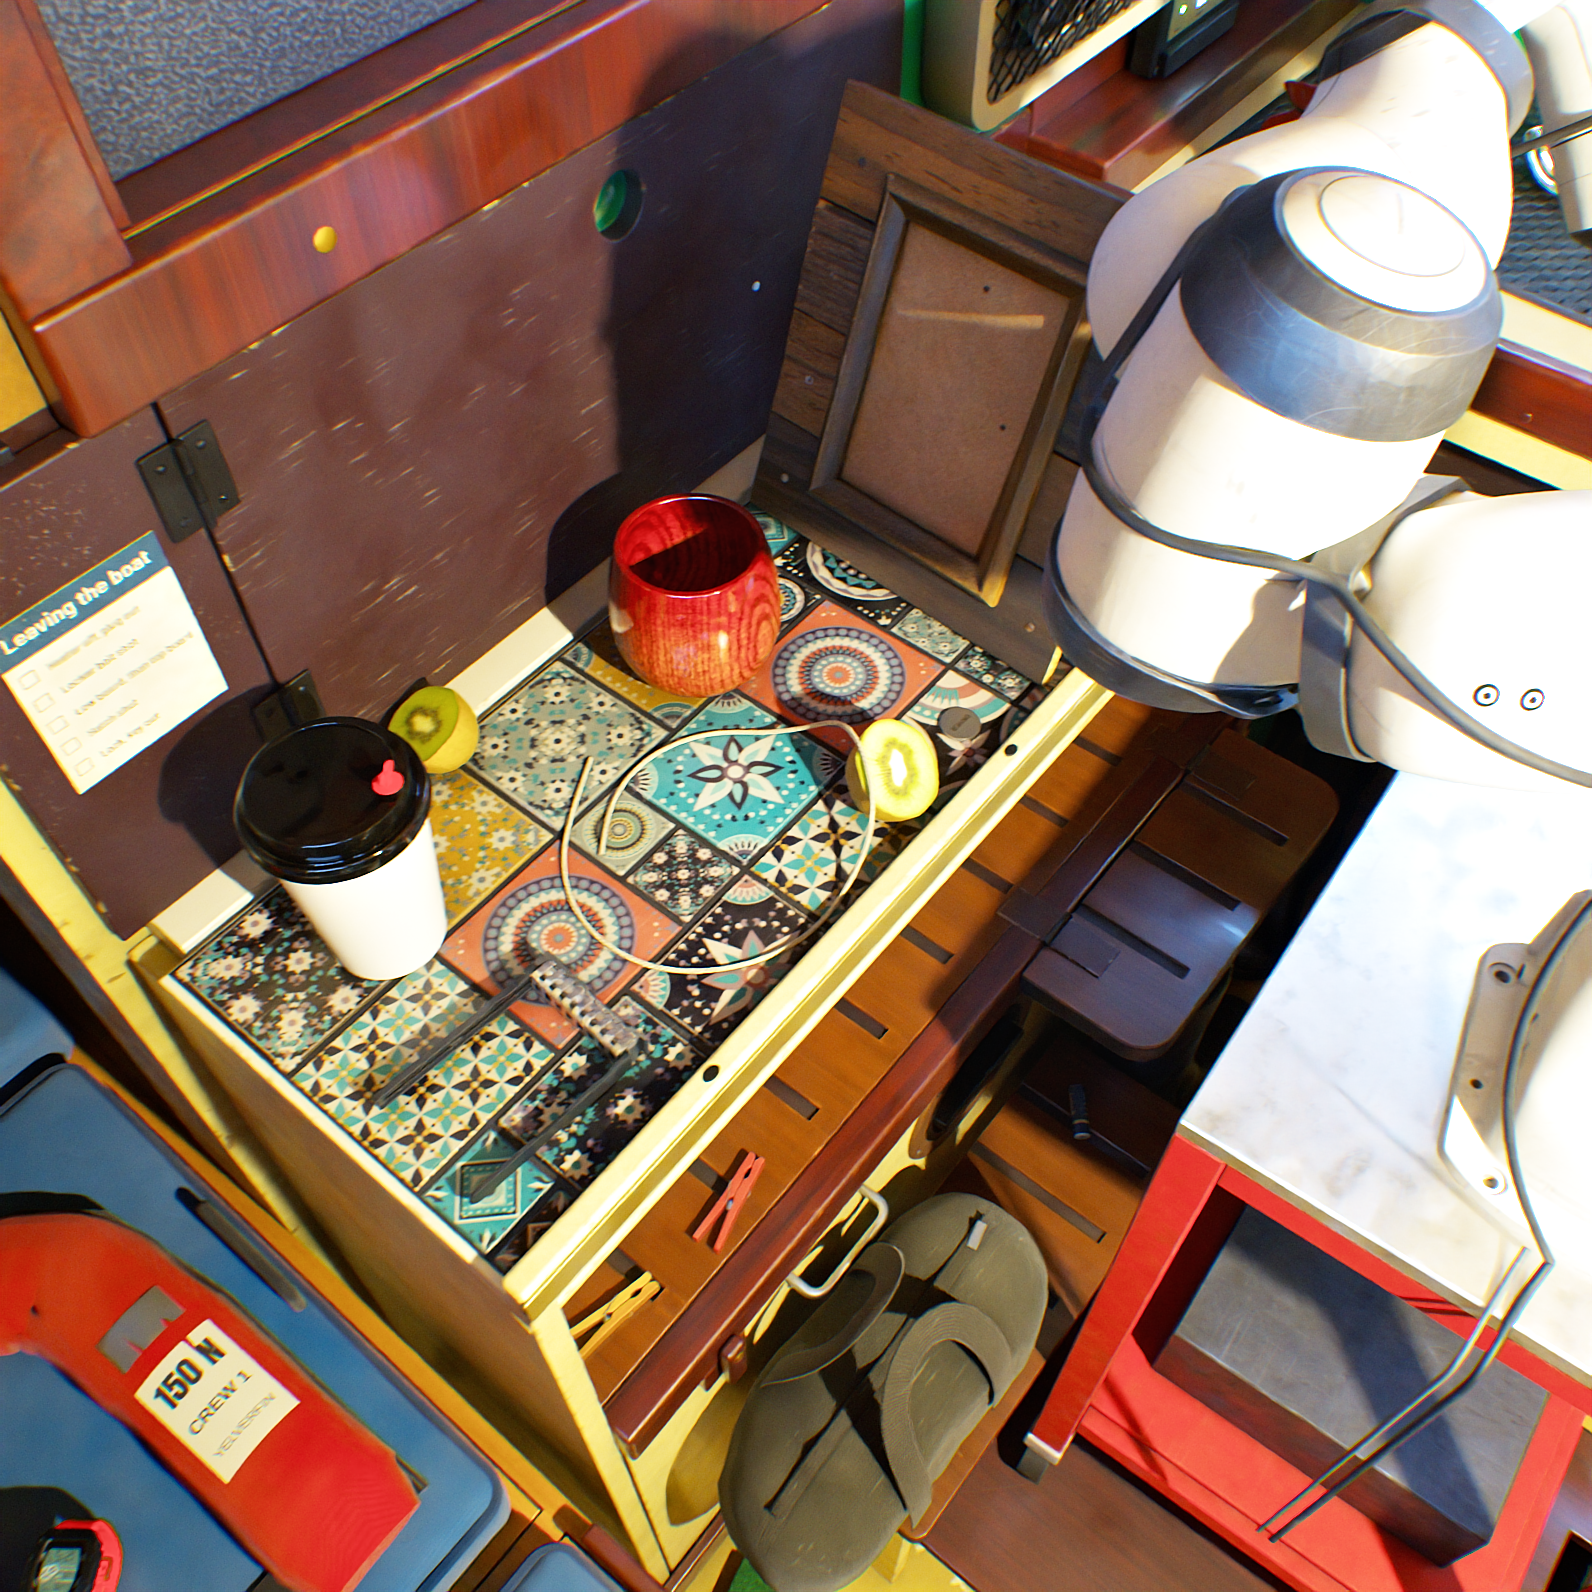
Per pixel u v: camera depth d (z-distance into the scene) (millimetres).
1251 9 1285
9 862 732
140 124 628
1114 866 1186
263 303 654
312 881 686
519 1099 747
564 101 733
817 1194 1020
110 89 610
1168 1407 1246
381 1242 931
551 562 932
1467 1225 776
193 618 723
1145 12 1107
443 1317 981
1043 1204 1305
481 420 814
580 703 909
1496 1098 809
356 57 694
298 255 656
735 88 840
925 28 966
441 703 855
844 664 926
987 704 905
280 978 791
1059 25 1008
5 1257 997
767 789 866
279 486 724
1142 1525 1391
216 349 647
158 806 771
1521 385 1009
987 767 855
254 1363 955
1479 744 485
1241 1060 836
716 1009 777
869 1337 1061
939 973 1128
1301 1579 1179
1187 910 1159
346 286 686
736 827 849
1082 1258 1276
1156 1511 1399
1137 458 512
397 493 791
